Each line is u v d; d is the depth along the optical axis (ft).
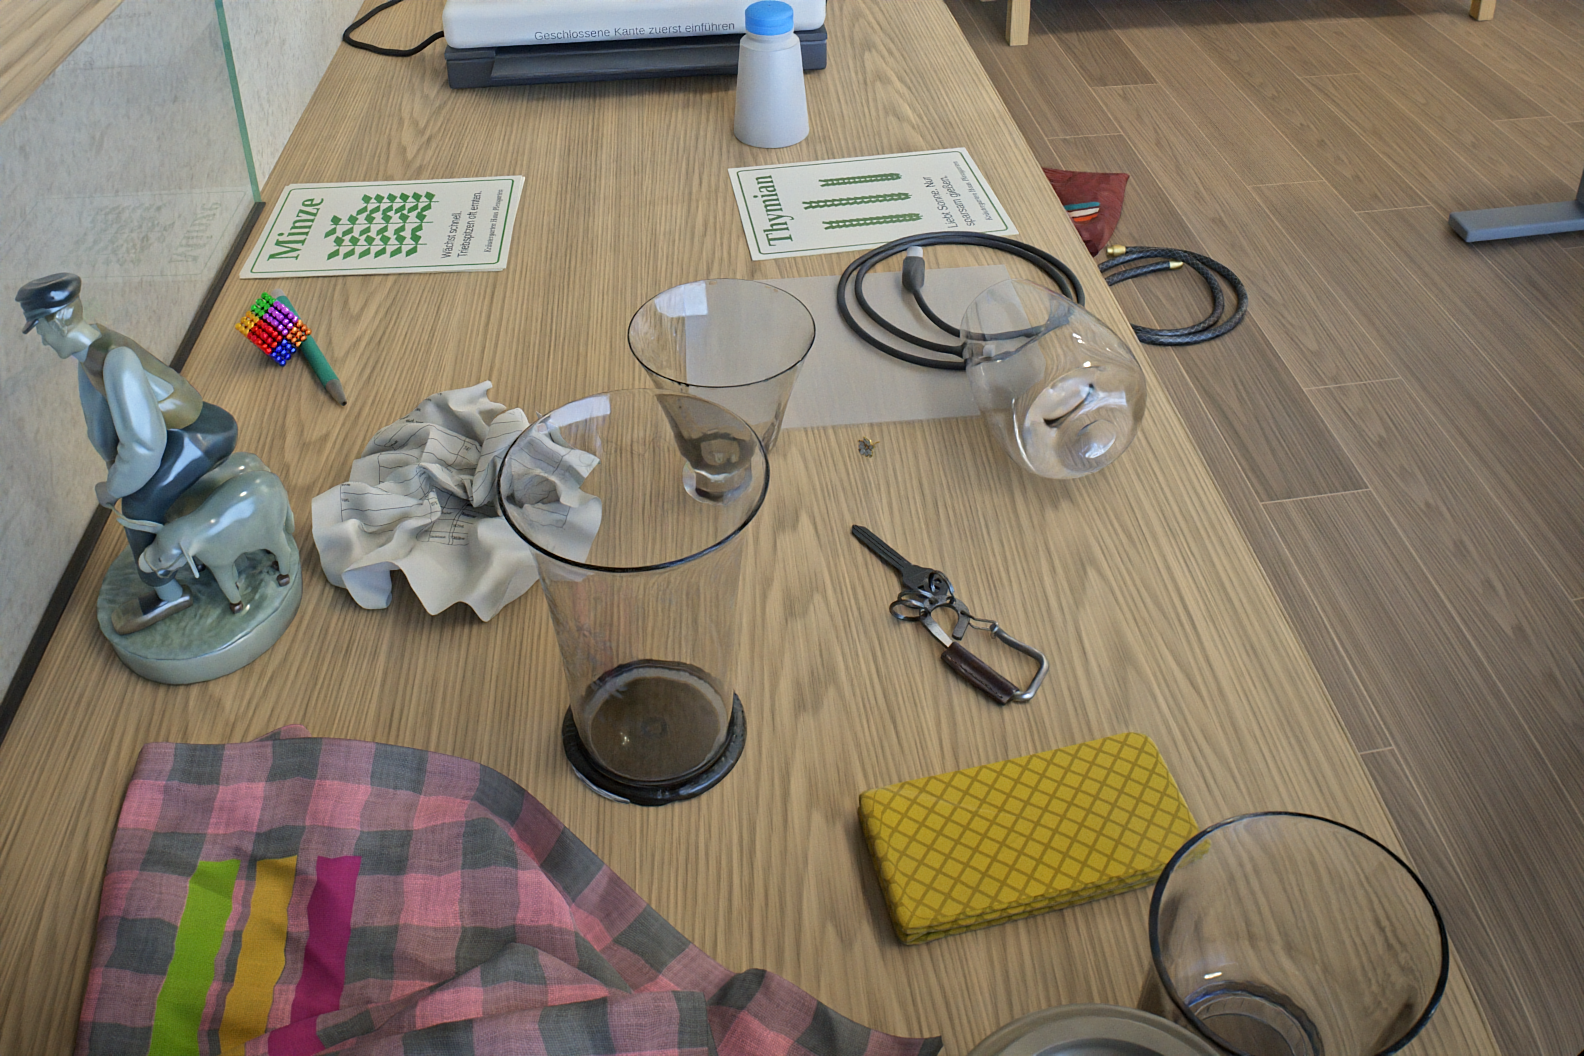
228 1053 1.258
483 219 3.152
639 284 2.870
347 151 3.538
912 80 3.782
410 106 3.788
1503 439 6.182
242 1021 1.340
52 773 1.704
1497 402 6.456
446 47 3.841
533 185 3.313
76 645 1.937
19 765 1.714
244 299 2.875
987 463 2.267
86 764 1.722
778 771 1.703
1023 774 1.611
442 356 2.652
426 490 2.200
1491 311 7.213
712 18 3.772
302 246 3.068
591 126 3.610
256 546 1.886
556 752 1.750
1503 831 4.154
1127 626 1.893
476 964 1.409
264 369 2.628
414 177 3.382
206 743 1.766
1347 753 1.627
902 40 4.058
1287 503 5.959
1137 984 1.361
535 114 3.698
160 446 1.774
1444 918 3.878
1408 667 4.957
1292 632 1.843
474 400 2.317
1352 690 4.894
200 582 1.965
